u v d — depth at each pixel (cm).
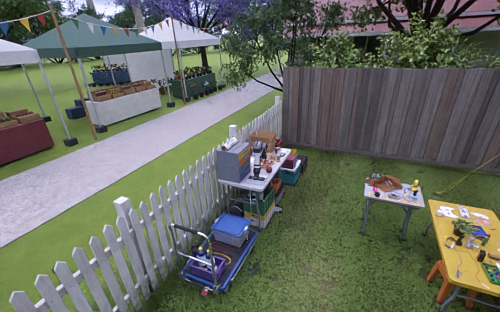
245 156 305.3
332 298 242.7
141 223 223.3
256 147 295.7
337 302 240.1
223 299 246.1
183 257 289.0
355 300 241.1
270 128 489.0
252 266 282.3
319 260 285.6
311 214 356.9
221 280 245.7
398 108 445.8
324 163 494.2
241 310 236.1
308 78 488.6
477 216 266.2
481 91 388.7
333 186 420.4
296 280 263.7
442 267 235.1
